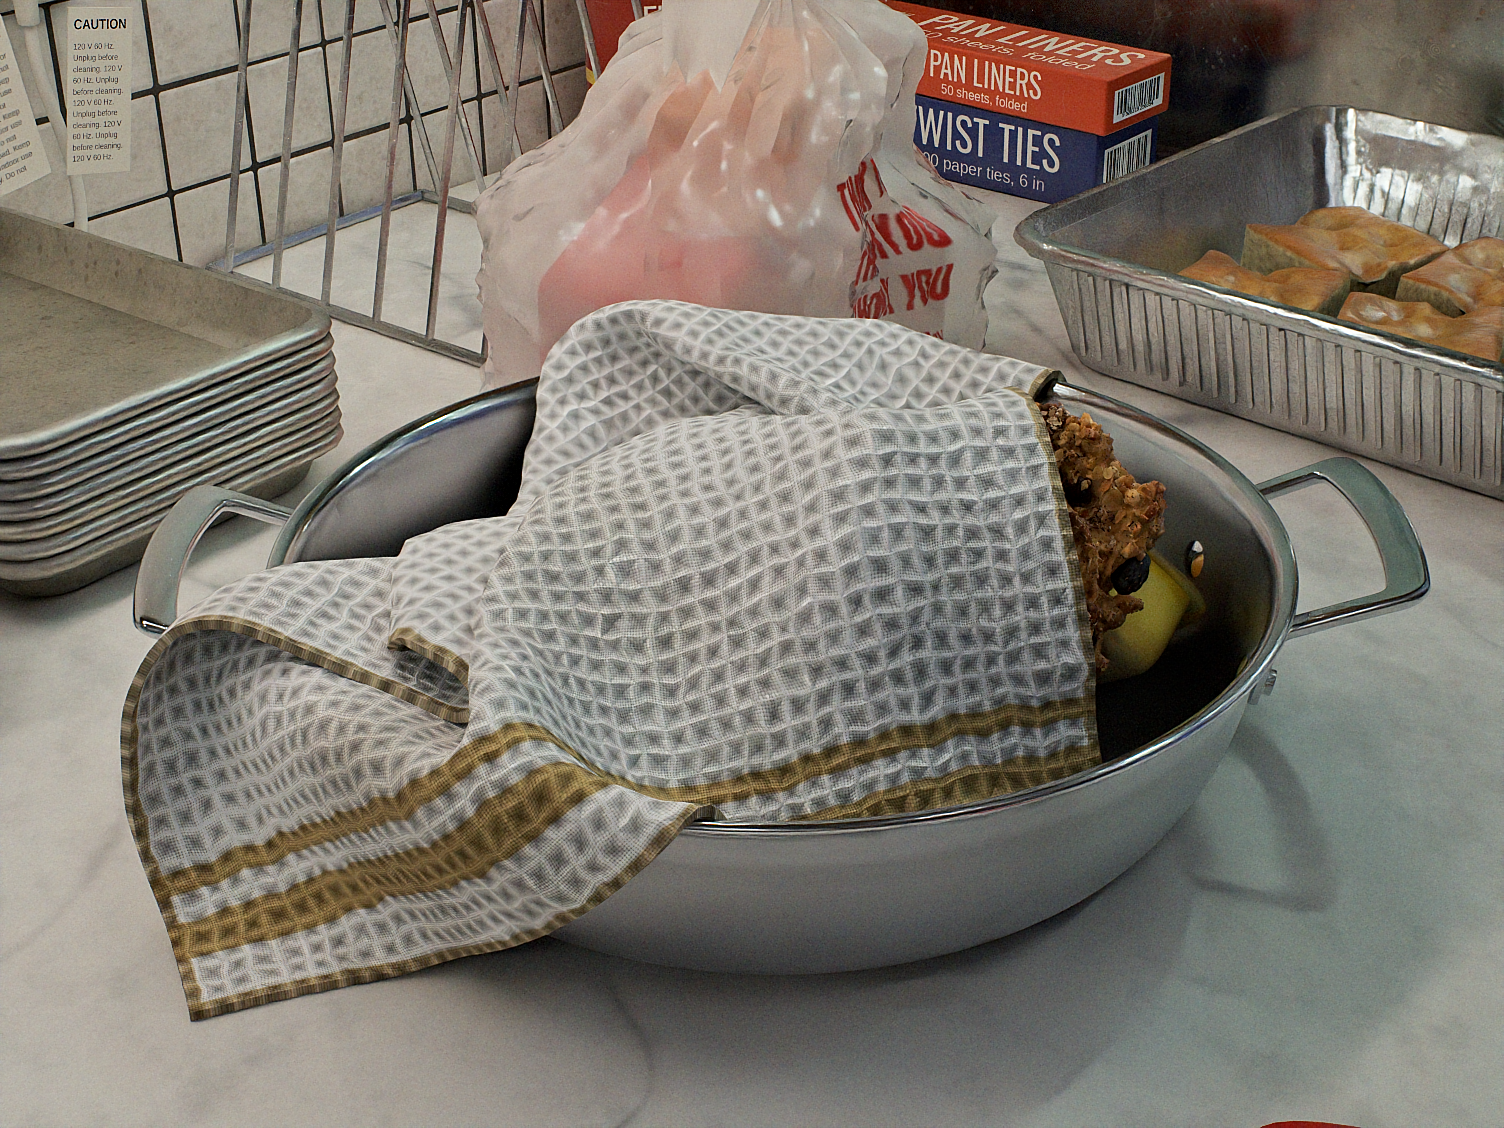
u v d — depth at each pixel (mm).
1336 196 1139
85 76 1034
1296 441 940
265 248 1157
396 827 595
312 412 890
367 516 759
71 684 785
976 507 647
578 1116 587
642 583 654
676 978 636
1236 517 728
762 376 784
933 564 640
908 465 645
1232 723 649
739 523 655
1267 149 1116
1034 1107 587
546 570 650
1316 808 704
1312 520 877
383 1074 603
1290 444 938
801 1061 604
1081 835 606
